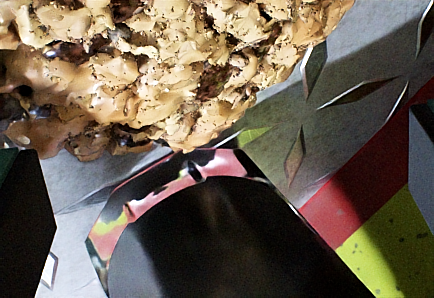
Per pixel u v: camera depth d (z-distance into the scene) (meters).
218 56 0.139
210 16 0.134
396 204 0.231
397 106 0.231
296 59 0.155
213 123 0.161
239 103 0.162
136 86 0.138
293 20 0.140
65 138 0.141
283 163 0.220
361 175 0.242
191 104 0.153
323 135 0.220
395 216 0.231
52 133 0.139
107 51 0.129
